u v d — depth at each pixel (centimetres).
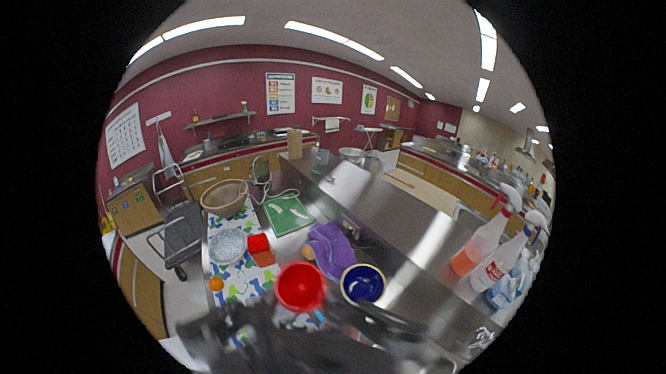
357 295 36.1
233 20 69.4
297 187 92.4
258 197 81.2
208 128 181.3
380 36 129.8
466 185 152.3
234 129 212.9
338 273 43.9
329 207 64.9
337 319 5.8
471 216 69.2
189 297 70.0
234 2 38.1
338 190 65.1
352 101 342.3
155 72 62.3
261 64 180.9
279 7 69.2
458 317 18.1
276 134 226.5
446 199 84.3
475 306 14.4
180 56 82.2
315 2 66.8
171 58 71.6
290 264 11.5
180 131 148.4
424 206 55.5
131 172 91.6
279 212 70.5
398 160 251.0
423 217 49.3
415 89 431.7
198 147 181.0
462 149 324.8
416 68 219.6
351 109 353.6
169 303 50.6
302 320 29.5
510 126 214.5
